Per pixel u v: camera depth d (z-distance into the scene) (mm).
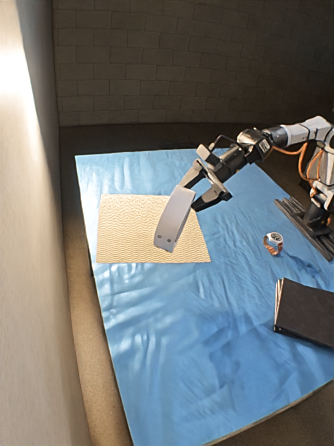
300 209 1095
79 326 1438
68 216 2112
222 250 867
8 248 416
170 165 1248
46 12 1707
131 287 717
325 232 967
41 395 433
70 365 978
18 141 595
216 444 1070
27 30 775
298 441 1092
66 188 2391
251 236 937
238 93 3968
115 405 1155
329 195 867
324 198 898
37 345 499
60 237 1644
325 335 634
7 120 489
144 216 946
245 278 789
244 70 3748
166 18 2965
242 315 691
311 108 4619
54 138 2175
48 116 1651
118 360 564
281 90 4176
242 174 1272
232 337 640
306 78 4170
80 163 1169
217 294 734
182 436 461
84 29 2754
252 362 594
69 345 1097
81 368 1265
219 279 775
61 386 666
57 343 771
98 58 3022
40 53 1245
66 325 1139
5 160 457
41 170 1028
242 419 495
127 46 3043
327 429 1136
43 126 1261
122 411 1139
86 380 1224
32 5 891
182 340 620
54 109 2544
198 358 590
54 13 2531
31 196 720
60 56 2853
